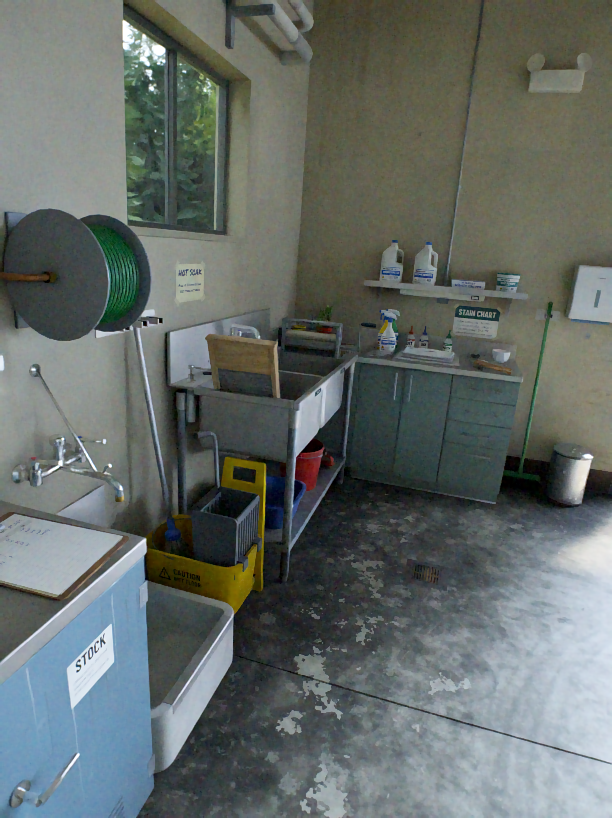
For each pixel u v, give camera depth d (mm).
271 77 2881
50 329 1372
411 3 3170
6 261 1357
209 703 1741
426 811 1432
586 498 3503
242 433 2273
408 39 3229
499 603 2358
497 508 3281
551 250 3309
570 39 2975
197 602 1922
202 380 2374
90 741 1028
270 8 2237
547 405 3572
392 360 3211
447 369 3110
